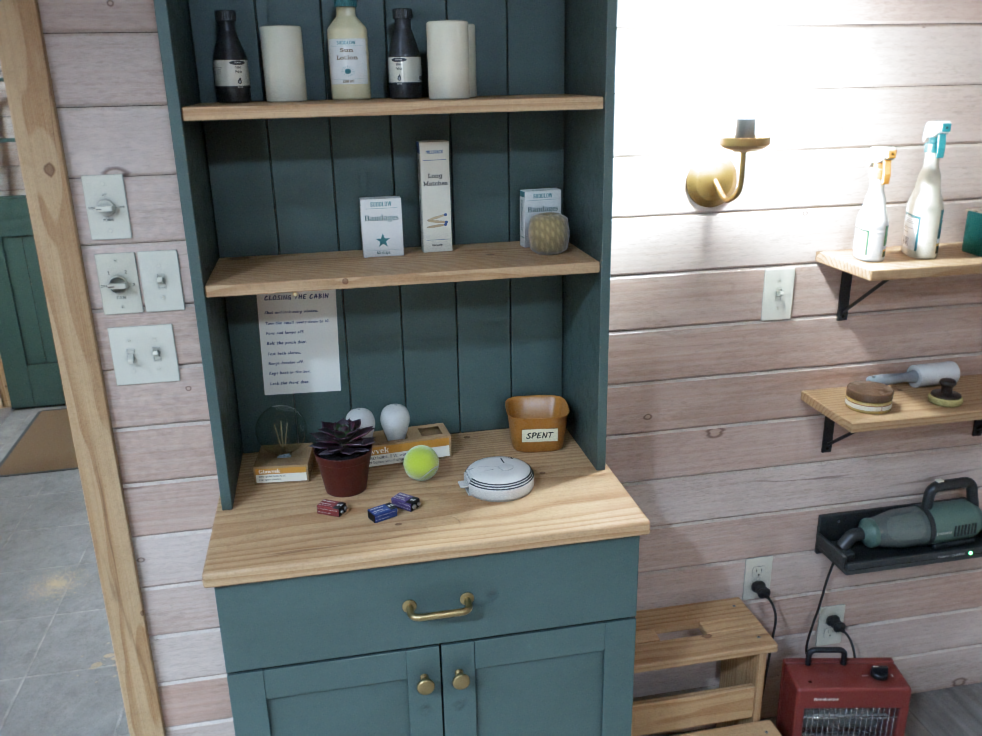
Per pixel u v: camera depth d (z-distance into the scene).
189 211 1.330
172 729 1.904
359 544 1.381
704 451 1.945
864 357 1.949
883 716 1.891
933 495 2.010
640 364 1.844
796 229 1.816
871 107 1.762
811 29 1.686
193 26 1.462
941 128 1.649
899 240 1.872
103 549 1.722
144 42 1.467
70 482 3.639
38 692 2.394
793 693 1.897
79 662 2.514
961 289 1.942
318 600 1.372
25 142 1.465
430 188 1.562
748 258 1.815
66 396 1.613
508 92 1.600
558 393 1.813
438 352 1.732
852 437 2.012
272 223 1.590
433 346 1.726
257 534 1.417
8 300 4.267
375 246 1.561
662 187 1.729
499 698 1.512
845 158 1.786
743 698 1.926
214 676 1.885
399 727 1.490
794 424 1.969
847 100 1.747
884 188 1.825
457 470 1.631
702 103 1.690
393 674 1.445
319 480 1.602
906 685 1.874
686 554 2.025
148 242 1.578
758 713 1.945
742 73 1.546
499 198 1.658
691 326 1.844
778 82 1.707
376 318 1.685
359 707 1.460
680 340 1.845
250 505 1.514
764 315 1.859
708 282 1.814
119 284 1.557
